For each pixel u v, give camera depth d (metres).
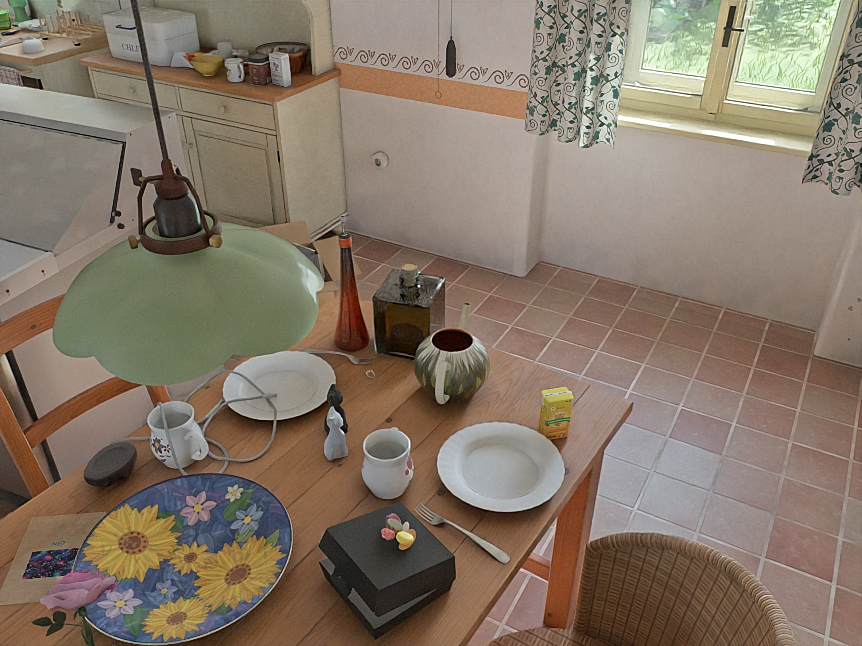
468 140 3.455
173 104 3.599
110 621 1.174
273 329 0.701
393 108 3.568
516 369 1.782
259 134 3.424
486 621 2.097
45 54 3.809
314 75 3.509
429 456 1.538
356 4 3.394
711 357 3.133
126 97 3.735
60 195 1.989
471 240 3.722
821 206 3.042
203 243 0.710
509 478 1.480
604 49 2.846
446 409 1.661
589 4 2.810
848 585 2.199
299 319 0.725
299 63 3.487
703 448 2.679
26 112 2.173
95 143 2.057
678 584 1.414
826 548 2.311
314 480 1.481
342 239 1.697
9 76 3.867
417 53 3.365
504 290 3.576
